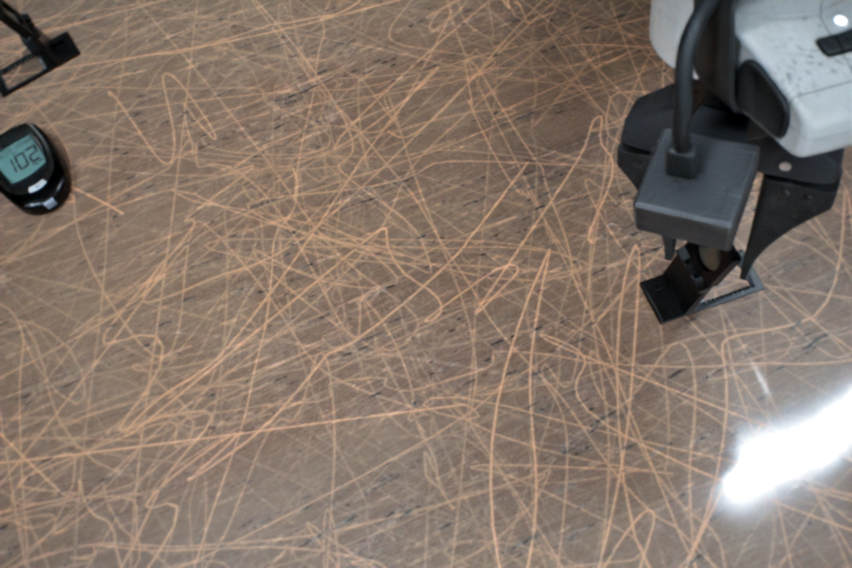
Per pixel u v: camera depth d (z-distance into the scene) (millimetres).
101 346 516
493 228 531
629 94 575
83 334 521
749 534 426
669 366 474
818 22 283
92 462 479
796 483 436
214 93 611
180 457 475
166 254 545
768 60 278
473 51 608
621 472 447
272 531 450
